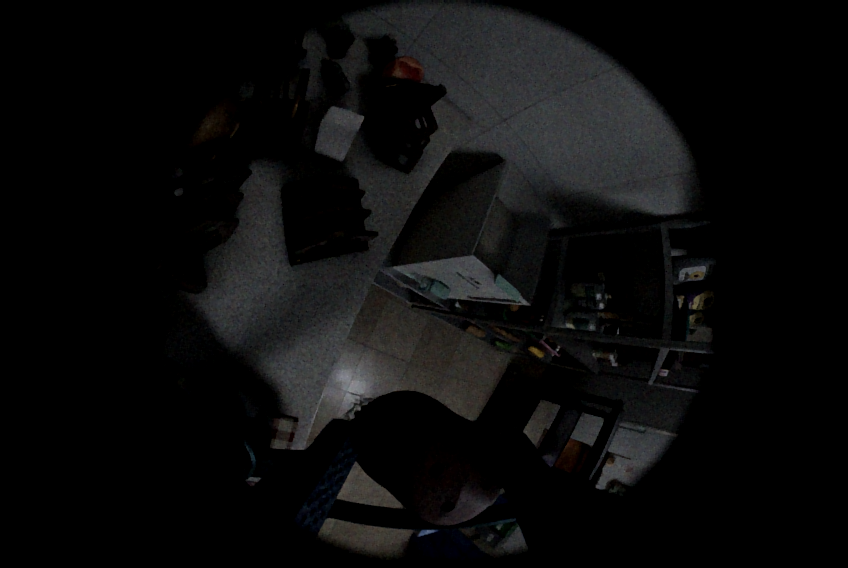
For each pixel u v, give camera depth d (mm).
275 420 236
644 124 249
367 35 288
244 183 220
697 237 356
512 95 364
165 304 151
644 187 377
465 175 699
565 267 658
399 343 1262
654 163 305
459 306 1179
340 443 54
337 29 195
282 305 264
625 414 1310
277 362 254
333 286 308
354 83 300
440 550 987
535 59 258
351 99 302
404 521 131
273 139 206
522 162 545
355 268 327
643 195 398
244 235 228
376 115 293
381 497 1114
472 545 1053
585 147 394
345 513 128
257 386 231
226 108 144
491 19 208
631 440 1445
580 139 383
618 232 533
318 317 294
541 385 1468
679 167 263
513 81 328
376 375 1176
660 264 552
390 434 62
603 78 223
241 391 184
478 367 1620
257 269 242
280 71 203
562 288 643
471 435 55
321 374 291
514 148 512
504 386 1815
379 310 1199
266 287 250
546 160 497
